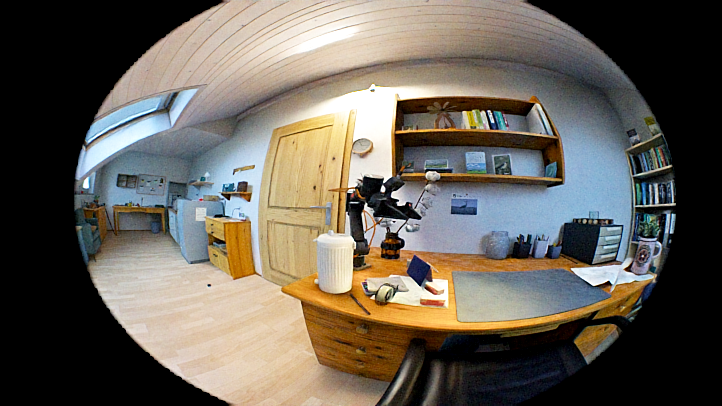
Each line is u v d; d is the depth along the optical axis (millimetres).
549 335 249
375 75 1232
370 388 276
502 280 475
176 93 596
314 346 437
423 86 1076
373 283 519
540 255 655
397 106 943
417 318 309
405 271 651
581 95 521
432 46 725
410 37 588
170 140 1505
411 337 327
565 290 269
